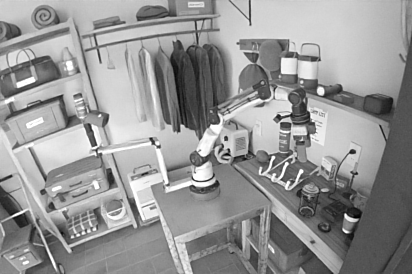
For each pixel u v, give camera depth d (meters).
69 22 1.084
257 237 1.688
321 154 1.325
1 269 1.597
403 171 0.300
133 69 1.507
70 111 1.798
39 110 1.354
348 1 0.735
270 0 1.091
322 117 1.199
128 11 1.496
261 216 1.257
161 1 1.547
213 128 0.997
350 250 0.464
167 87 1.679
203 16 1.534
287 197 1.165
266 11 1.165
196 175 1.158
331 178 1.260
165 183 1.144
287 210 1.104
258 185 1.272
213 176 1.201
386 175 0.330
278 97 0.723
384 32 0.688
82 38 1.475
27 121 1.356
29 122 1.369
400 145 0.289
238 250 1.888
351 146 1.099
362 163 1.086
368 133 0.985
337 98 0.822
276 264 1.578
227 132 1.880
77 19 1.360
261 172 1.348
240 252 1.872
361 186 1.146
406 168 0.294
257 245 1.725
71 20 1.082
